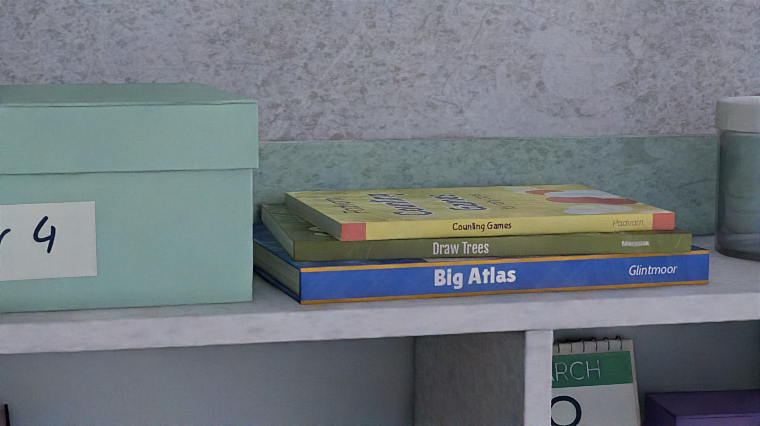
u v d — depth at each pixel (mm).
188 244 896
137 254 889
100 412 1096
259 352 1117
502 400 958
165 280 895
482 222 944
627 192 1150
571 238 948
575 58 1173
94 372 1092
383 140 1109
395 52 1141
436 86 1151
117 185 881
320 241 923
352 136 1141
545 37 1166
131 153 878
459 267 927
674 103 1196
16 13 1076
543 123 1173
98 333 858
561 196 1049
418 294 921
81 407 1092
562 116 1176
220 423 1117
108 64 1094
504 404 955
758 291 950
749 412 1112
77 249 879
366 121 1142
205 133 888
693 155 1159
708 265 973
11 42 1077
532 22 1162
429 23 1144
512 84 1164
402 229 932
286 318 881
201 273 900
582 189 1087
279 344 1120
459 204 1007
